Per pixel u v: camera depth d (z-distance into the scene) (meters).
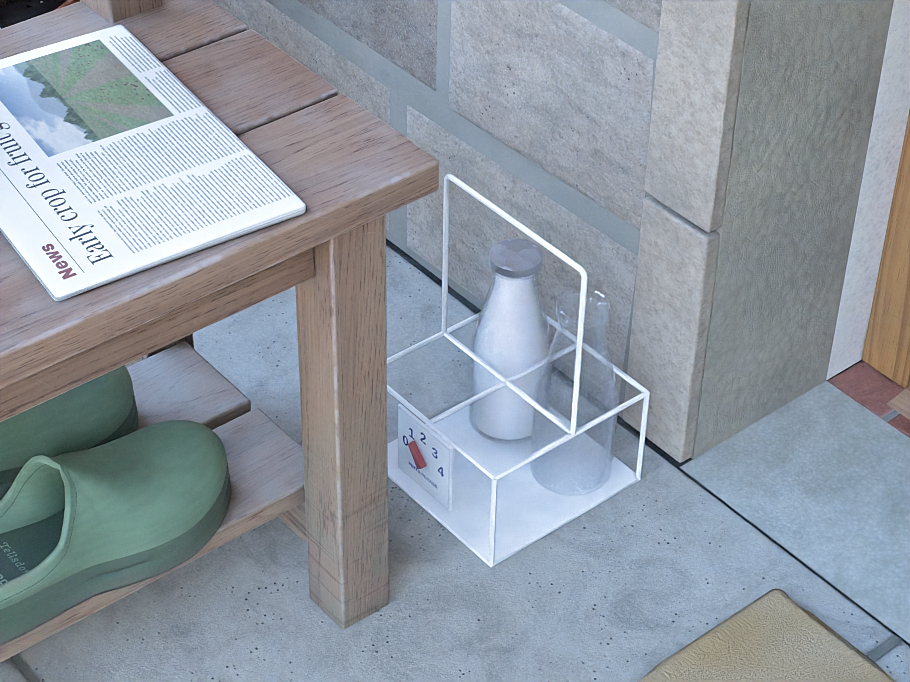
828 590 1.654
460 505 1.720
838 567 1.674
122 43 1.456
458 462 1.764
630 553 1.684
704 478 1.759
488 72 1.763
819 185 1.678
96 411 1.545
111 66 1.429
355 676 1.569
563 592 1.647
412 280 1.984
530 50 1.700
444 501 1.676
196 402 1.647
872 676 1.563
